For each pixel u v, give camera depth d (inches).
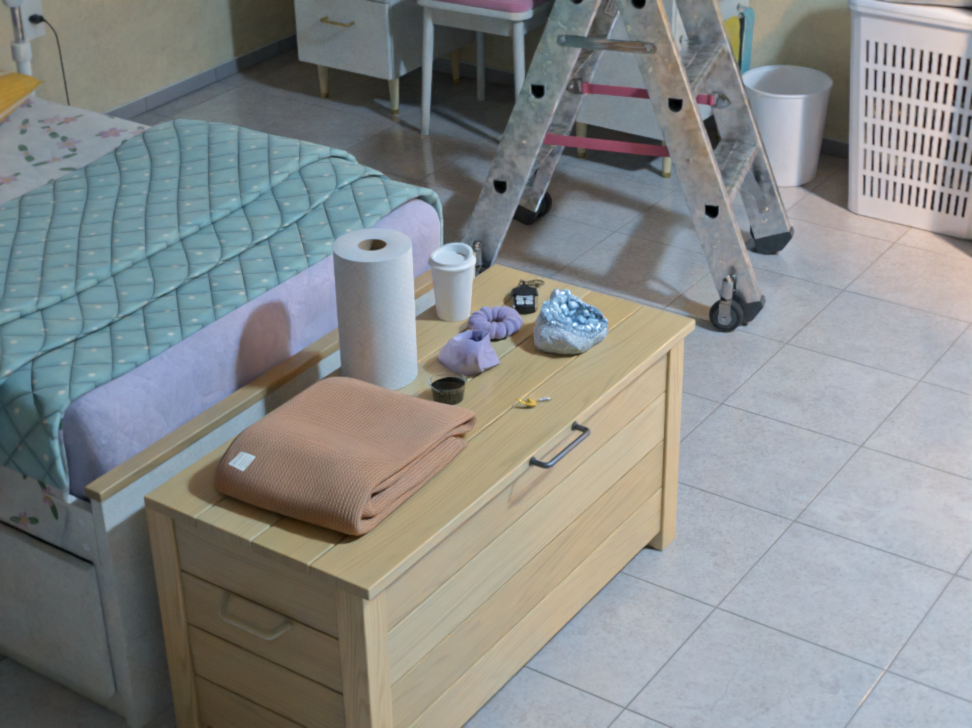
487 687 102.99
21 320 102.60
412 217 118.57
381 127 194.78
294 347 110.25
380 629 90.01
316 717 95.01
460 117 197.16
